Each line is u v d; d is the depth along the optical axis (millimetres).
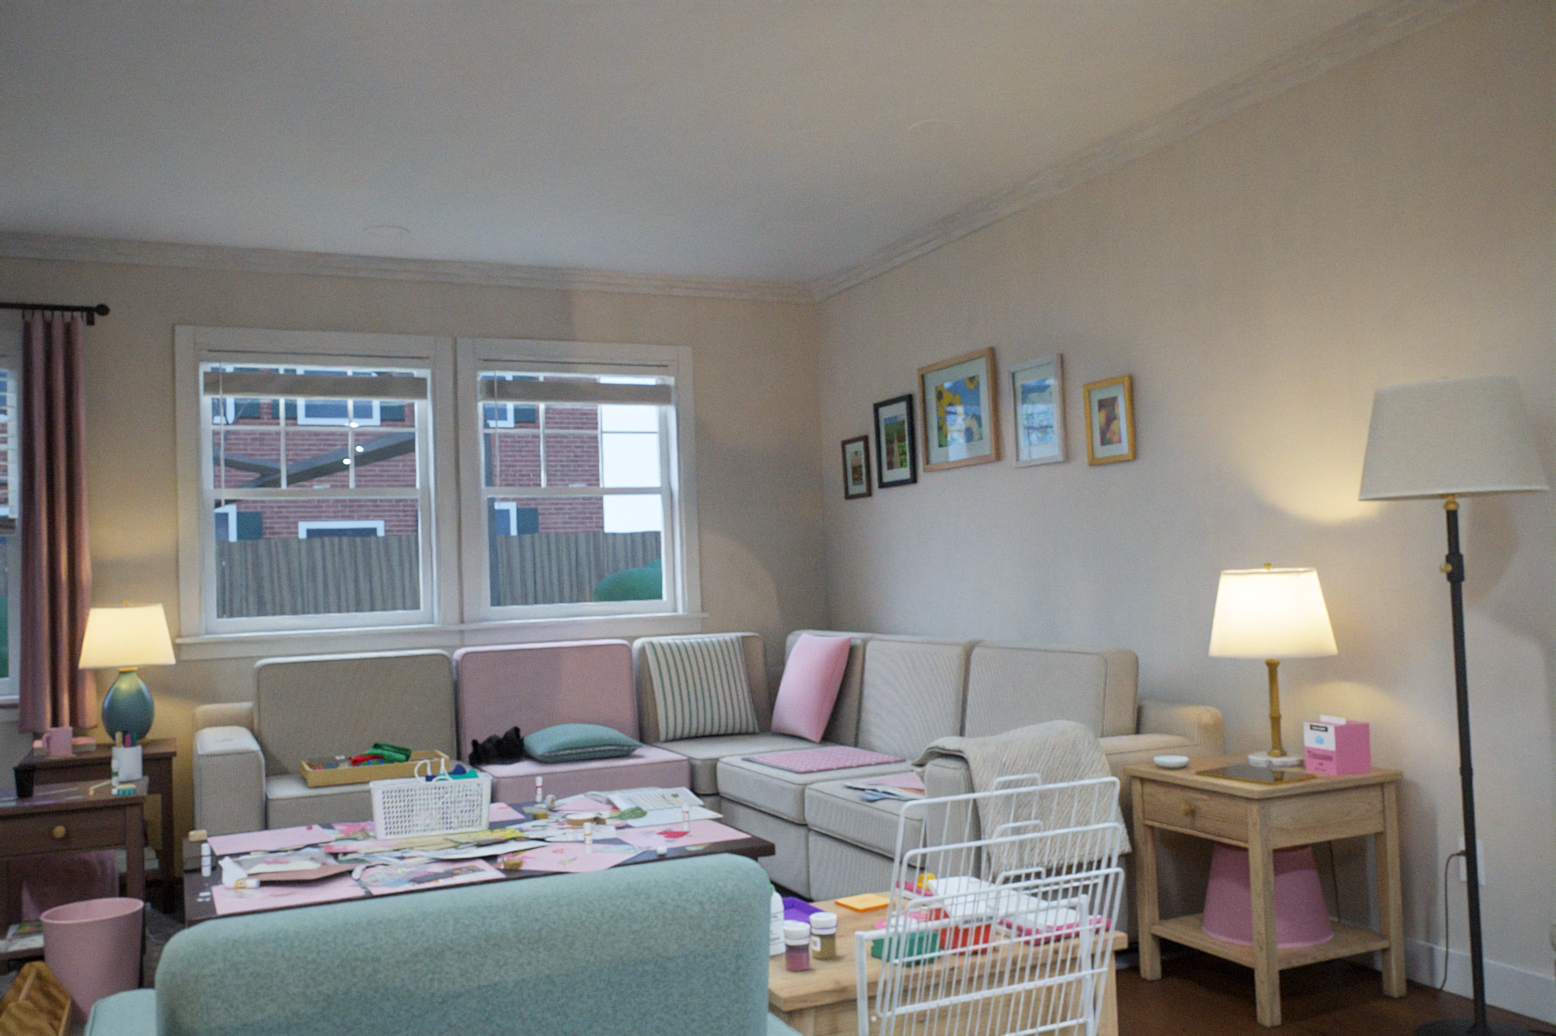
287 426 5784
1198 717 3888
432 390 5919
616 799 4031
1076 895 3653
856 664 5461
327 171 4587
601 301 6267
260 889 3097
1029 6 3440
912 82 3947
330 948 1242
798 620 6607
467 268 5967
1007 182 5012
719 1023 1417
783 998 1838
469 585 5926
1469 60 3347
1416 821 3526
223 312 5575
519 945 1313
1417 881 3526
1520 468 2921
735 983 1420
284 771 5111
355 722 5254
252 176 4613
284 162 4475
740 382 6543
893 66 3816
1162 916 3772
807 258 6109
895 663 5152
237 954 1210
